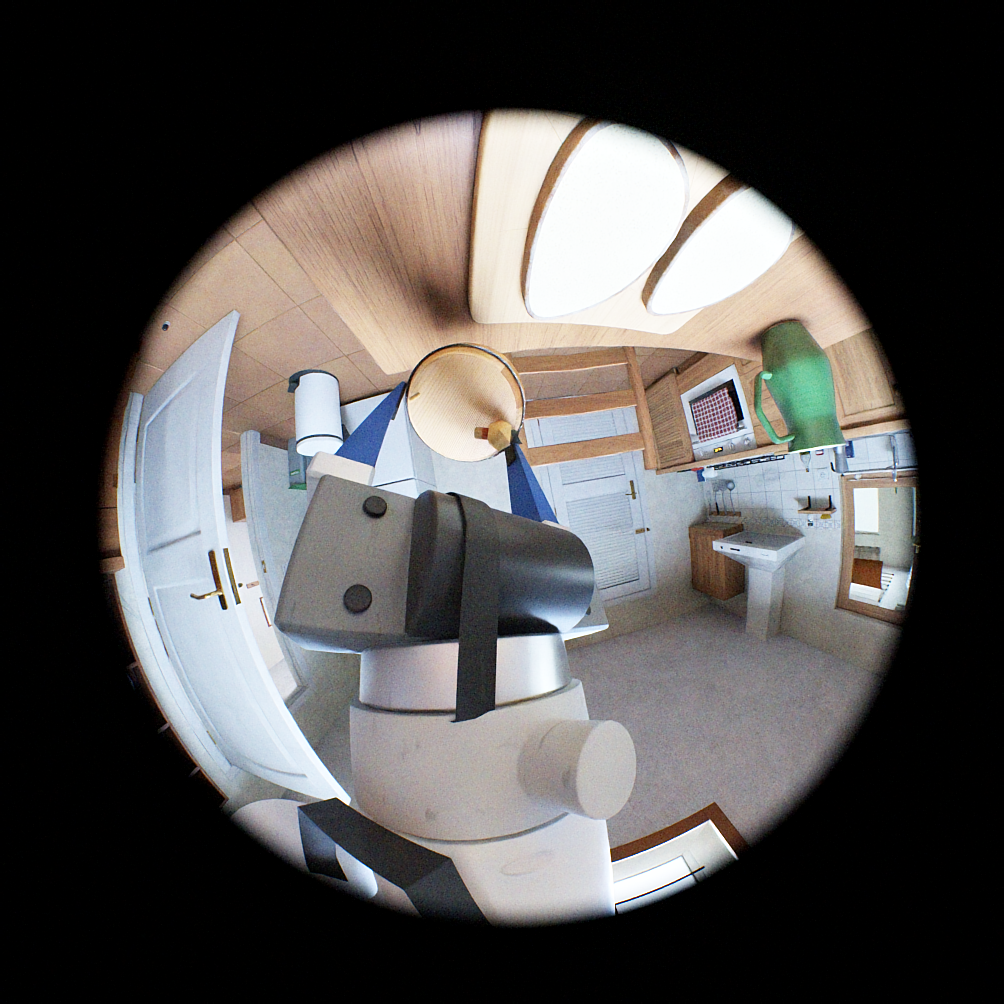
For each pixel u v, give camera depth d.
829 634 0.891
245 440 1.246
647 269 0.117
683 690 1.313
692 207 0.063
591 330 0.241
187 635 0.469
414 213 0.084
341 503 0.056
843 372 0.438
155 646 0.394
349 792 0.838
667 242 0.089
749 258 0.079
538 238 0.096
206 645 0.478
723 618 1.925
